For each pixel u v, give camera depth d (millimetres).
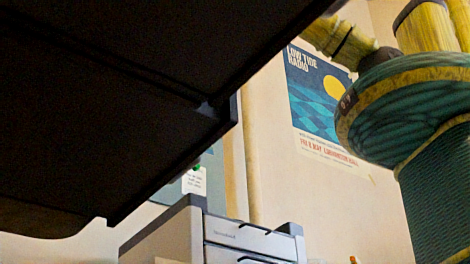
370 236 2456
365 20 3291
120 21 679
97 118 831
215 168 2006
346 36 1292
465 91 1144
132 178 978
